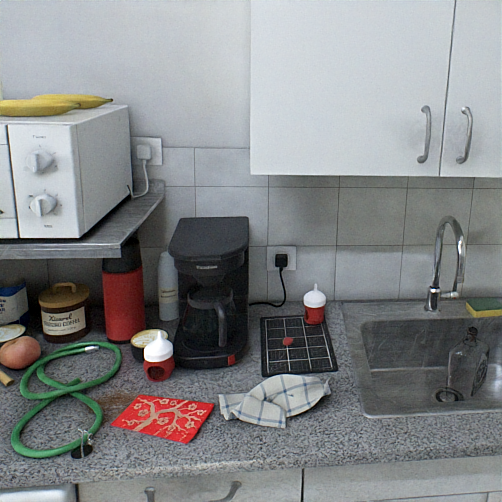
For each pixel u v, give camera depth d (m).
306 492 1.017
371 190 1.474
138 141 1.348
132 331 1.273
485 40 1.112
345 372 1.202
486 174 1.190
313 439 0.991
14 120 0.989
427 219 1.519
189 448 0.956
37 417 1.017
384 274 1.545
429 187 1.495
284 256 1.456
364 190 1.471
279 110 1.093
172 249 1.138
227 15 1.316
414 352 1.474
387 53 1.092
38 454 0.914
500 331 1.496
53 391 1.054
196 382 1.143
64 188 0.988
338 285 1.534
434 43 1.100
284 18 1.048
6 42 1.266
